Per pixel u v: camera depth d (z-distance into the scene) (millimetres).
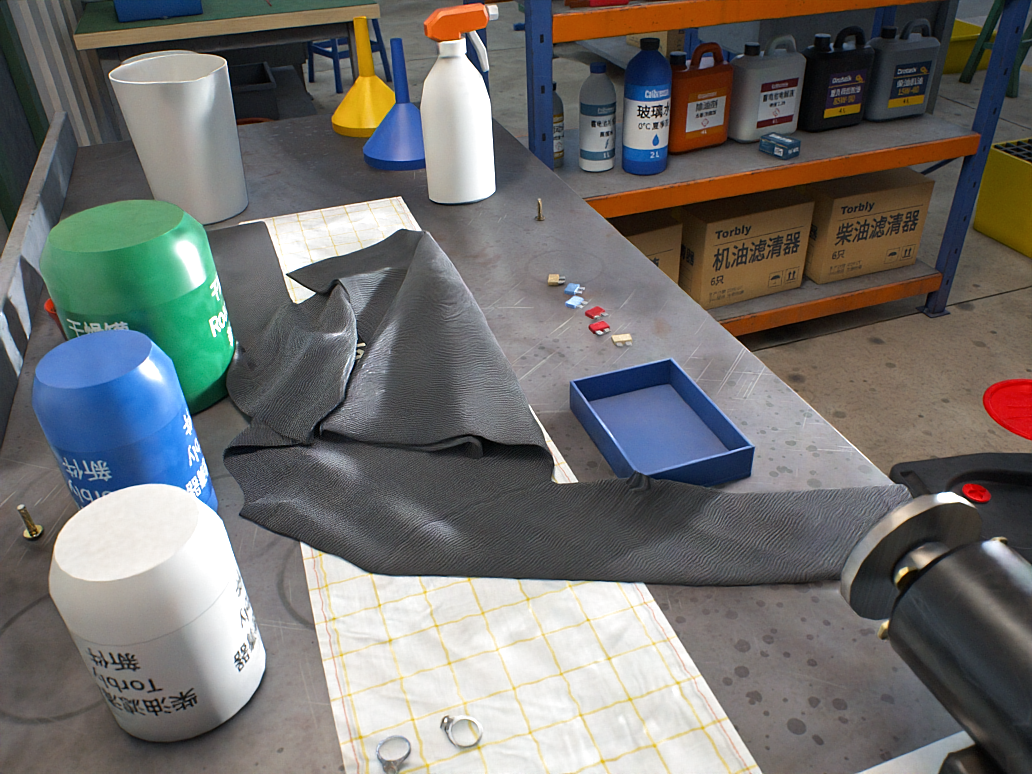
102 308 685
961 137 2213
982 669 381
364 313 892
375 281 930
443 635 554
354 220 1116
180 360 733
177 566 443
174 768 482
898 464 1723
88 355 568
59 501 675
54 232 706
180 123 1033
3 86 1512
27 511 632
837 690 512
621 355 828
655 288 939
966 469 1704
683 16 1773
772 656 534
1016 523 1618
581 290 940
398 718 505
